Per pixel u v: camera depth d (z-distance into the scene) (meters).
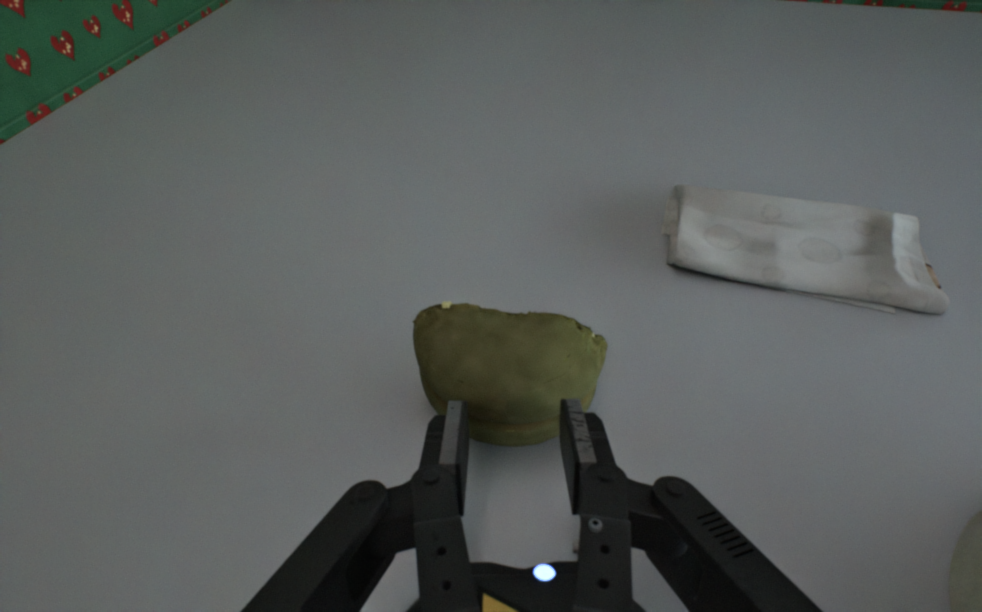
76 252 0.331
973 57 0.506
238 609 0.195
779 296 0.298
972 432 0.239
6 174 0.392
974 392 0.253
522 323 0.211
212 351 0.277
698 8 0.604
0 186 0.382
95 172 0.392
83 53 0.476
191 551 0.209
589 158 0.396
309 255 0.327
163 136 0.426
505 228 0.342
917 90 0.462
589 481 0.141
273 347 0.278
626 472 0.229
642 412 0.248
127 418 0.250
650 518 0.136
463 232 0.340
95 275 0.317
